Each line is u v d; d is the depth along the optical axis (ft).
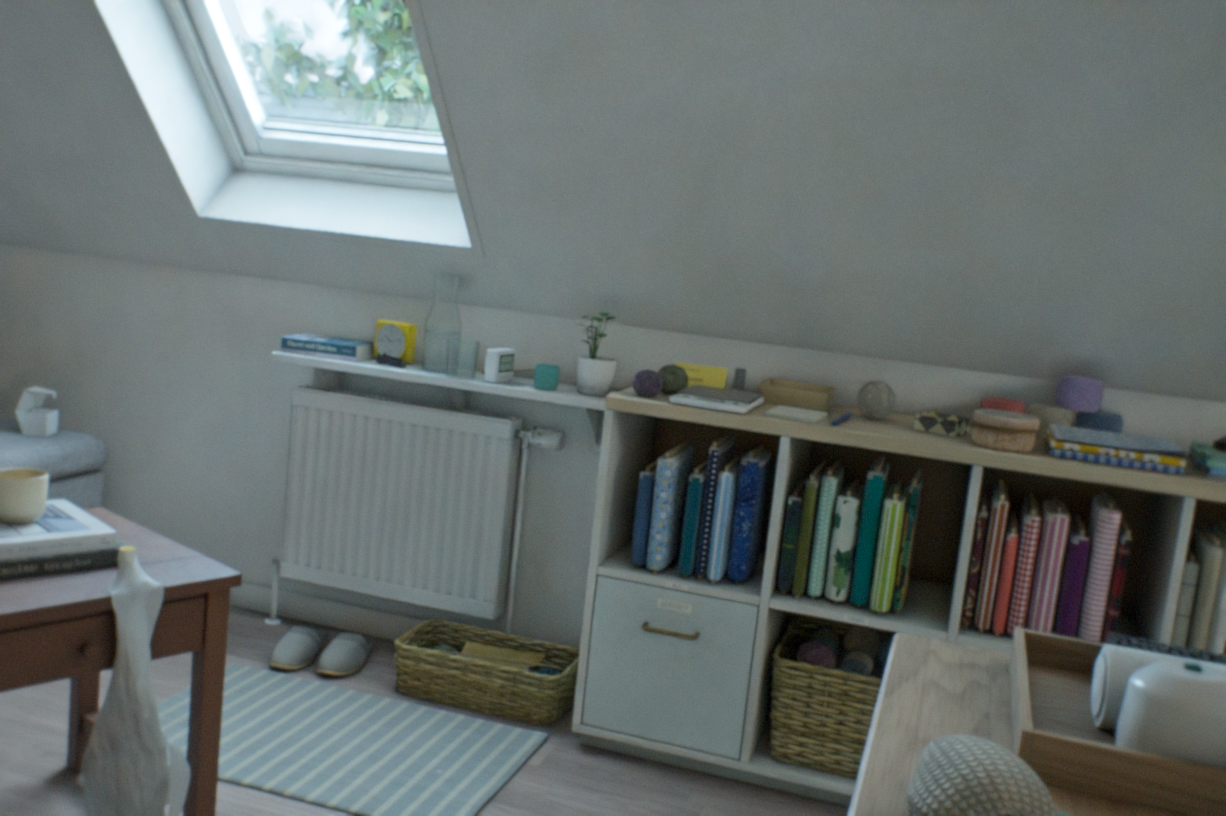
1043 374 8.633
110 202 10.280
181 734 8.209
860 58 7.196
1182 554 7.324
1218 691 2.156
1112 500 7.901
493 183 8.816
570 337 9.683
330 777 7.816
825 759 8.237
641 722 8.485
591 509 9.797
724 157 8.029
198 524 10.923
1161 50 6.636
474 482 9.727
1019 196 7.587
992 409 7.945
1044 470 7.487
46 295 11.121
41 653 5.871
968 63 7.019
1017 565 7.745
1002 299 8.236
